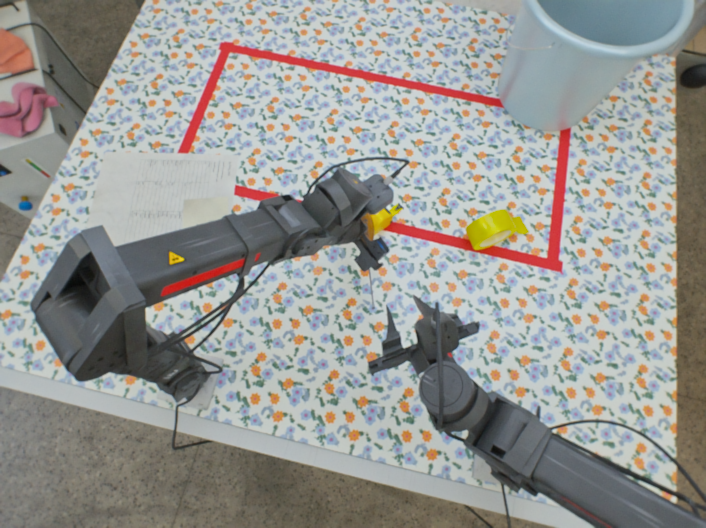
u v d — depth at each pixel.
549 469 0.477
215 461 1.560
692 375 1.675
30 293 0.821
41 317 0.399
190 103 0.962
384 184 0.656
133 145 0.927
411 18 1.048
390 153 0.927
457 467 0.734
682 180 1.947
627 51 0.681
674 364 0.793
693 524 0.410
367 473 0.733
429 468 0.733
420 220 0.879
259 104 0.963
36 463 1.551
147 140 0.931
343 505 1.520
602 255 0.859
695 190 1.932
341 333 0.804
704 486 1.552
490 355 0.795
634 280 0.843
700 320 1.744
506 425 0.512
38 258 0.844
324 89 0.978
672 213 0.890
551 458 0.482
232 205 0.884
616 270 0.850
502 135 0.945
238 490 1.531
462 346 0.799
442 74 0.995
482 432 0.547
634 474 0.495
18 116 1.376
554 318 0.818
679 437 1.603
